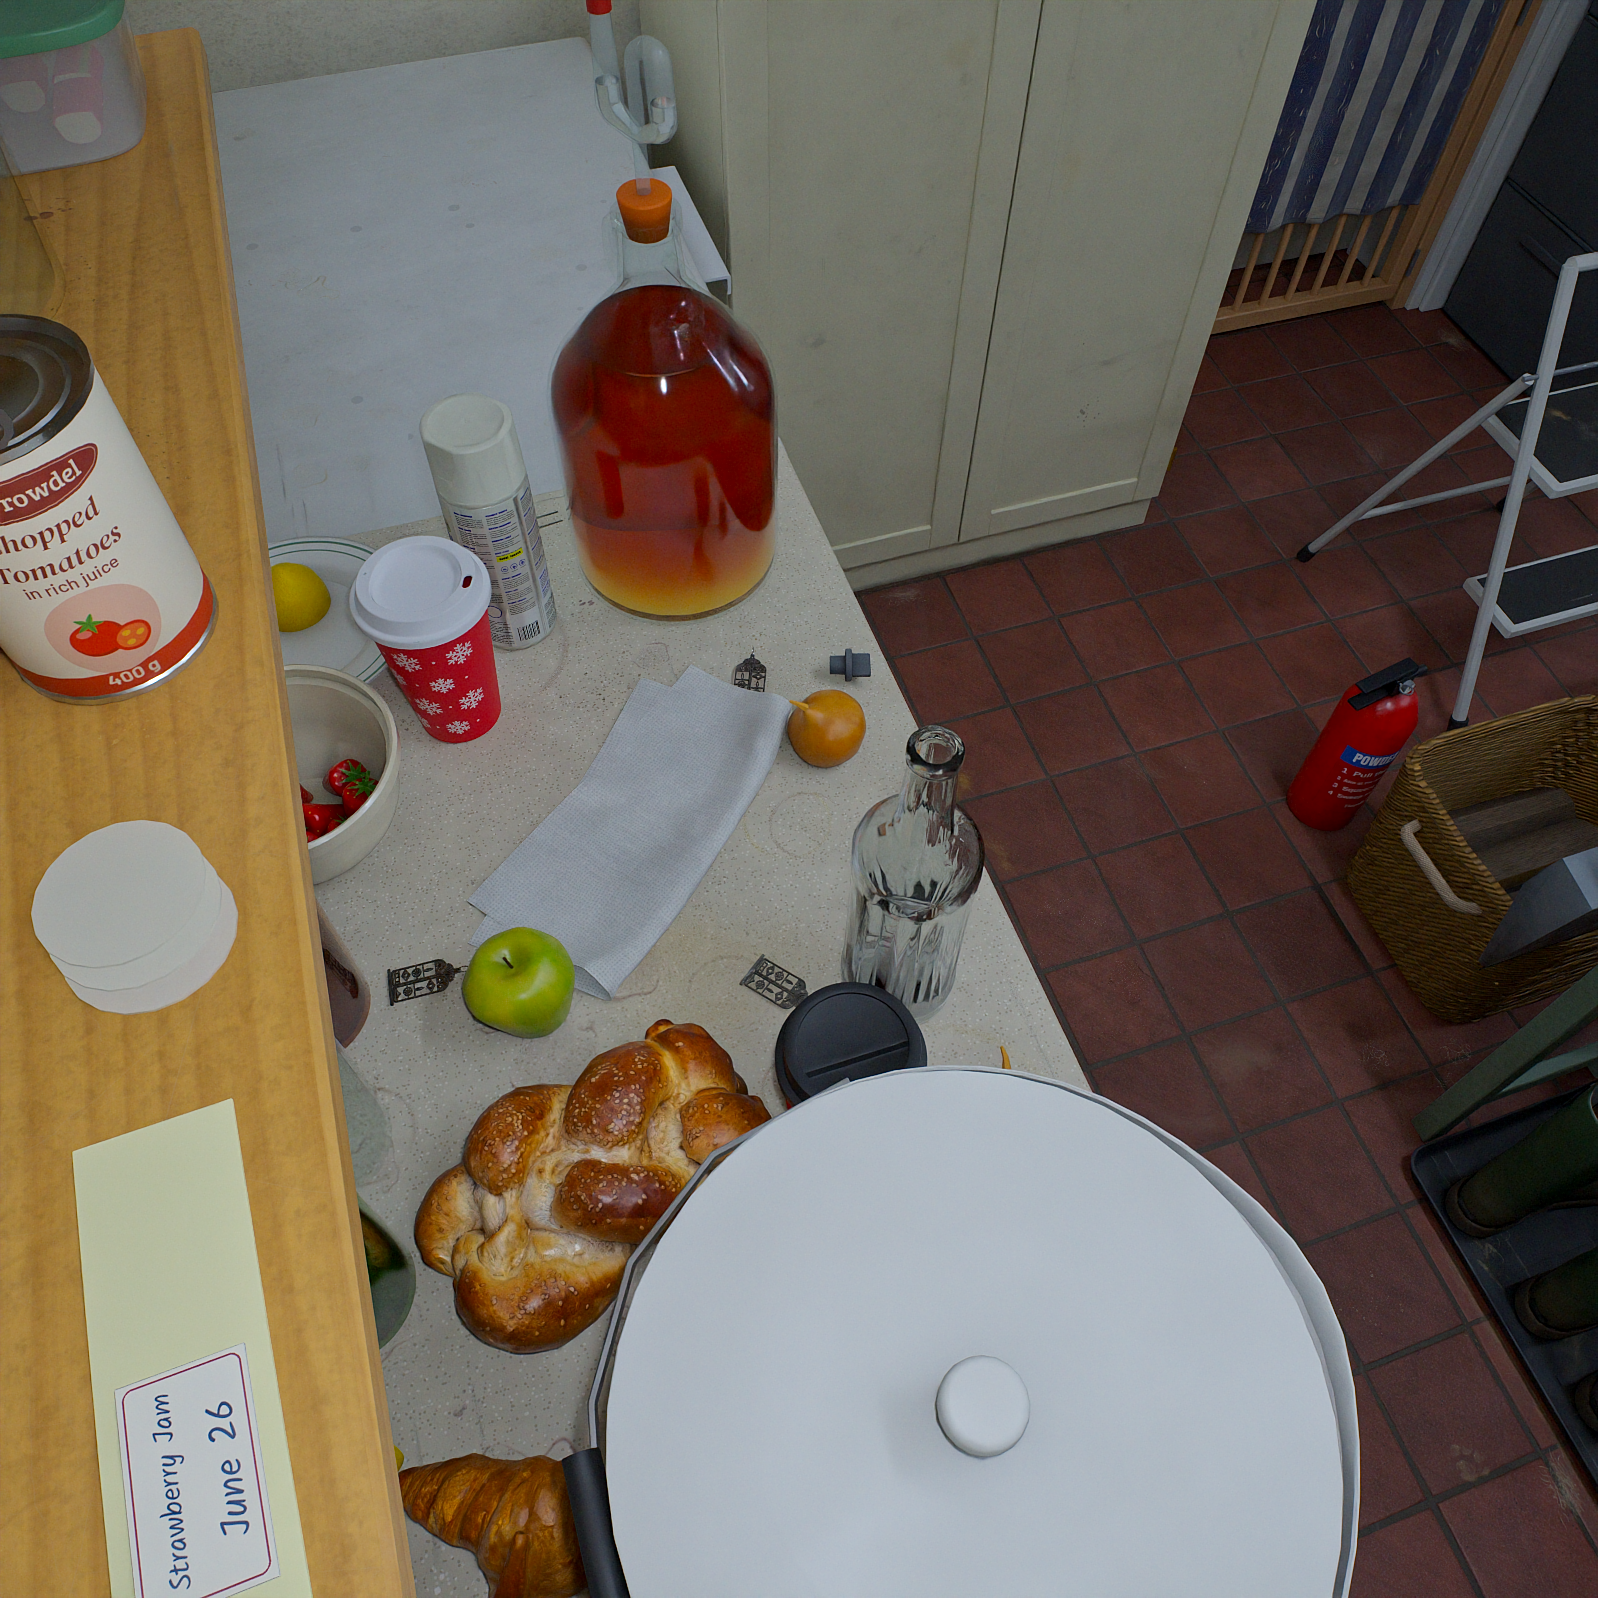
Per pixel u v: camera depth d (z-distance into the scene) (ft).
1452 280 8.918
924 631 7.303
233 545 1.631
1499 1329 5.206
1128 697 7.054
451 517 2.958
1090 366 6.550
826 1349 1.578
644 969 2.821
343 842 2.689
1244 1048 5.893
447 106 5.175
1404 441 8.306
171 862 1.351
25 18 1.964
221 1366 1.076
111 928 1.306
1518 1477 4.895
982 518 7.204
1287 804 6.666
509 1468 2.161
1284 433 8.330
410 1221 2.503
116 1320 1.099
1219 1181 1.746
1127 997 6.030
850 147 5.128
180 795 1.414
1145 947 6.182
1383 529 7.836
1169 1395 1.554
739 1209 1.686
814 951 2.853
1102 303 6.230
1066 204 5.689
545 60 5.399
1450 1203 5.414
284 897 1.343
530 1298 2.250
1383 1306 5.253
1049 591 7.490
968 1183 1.701
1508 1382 5.090
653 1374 1.571
